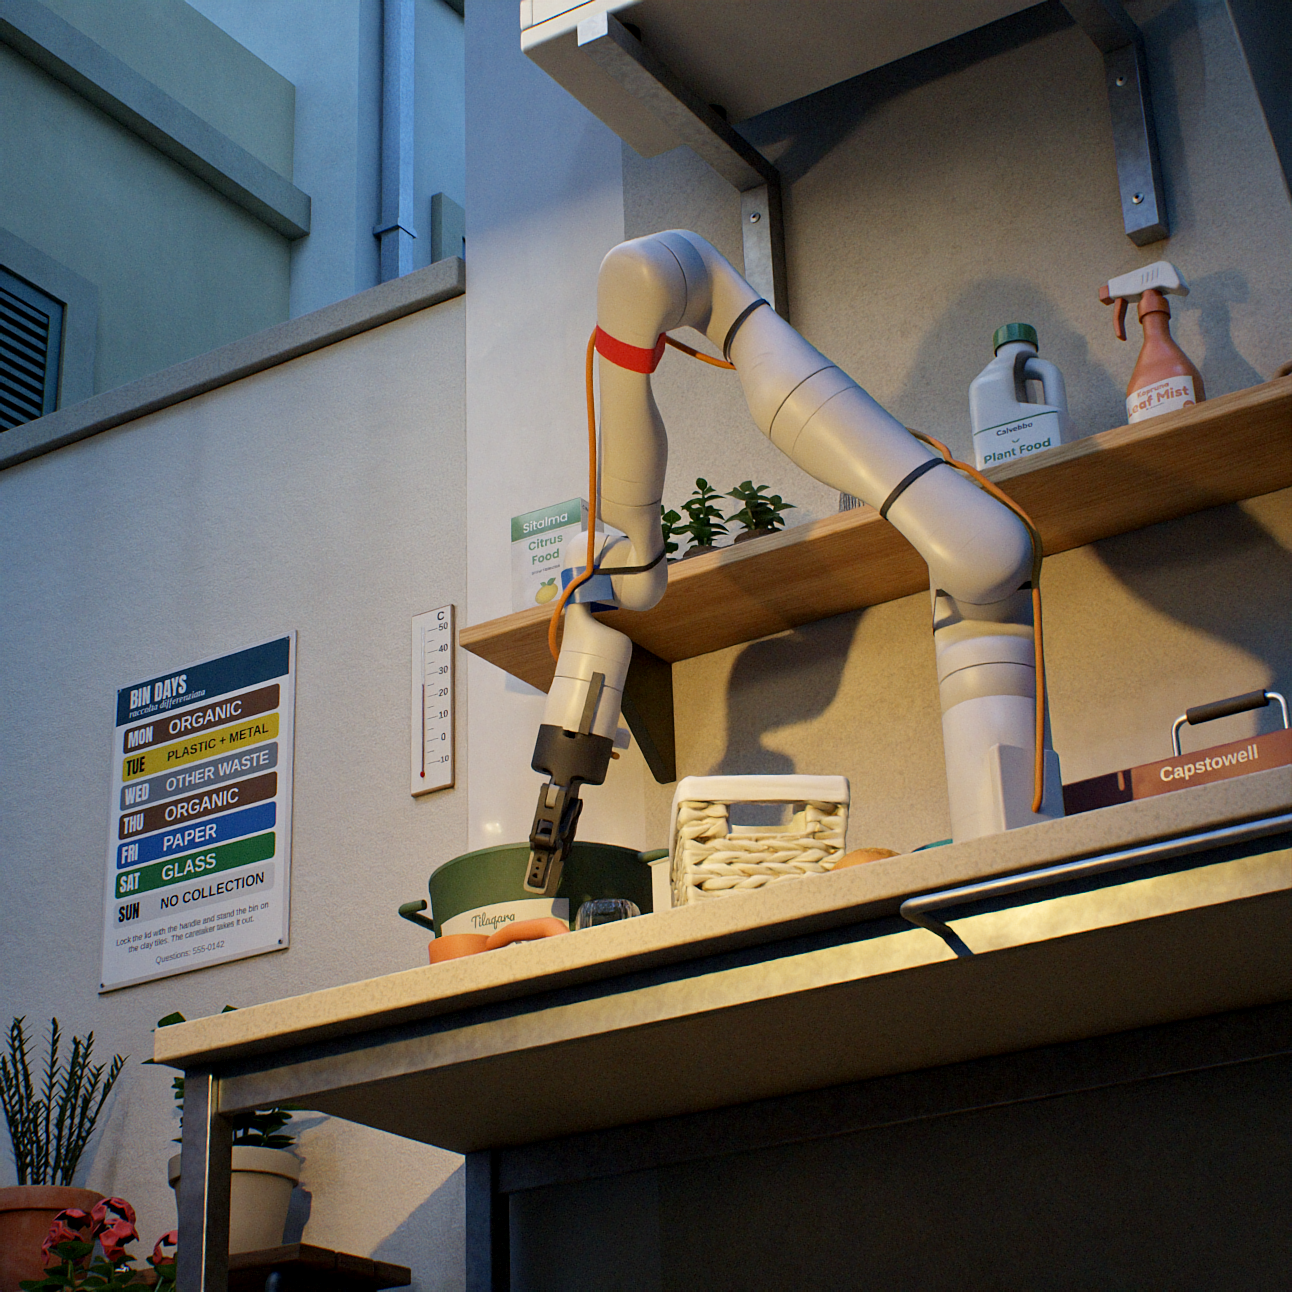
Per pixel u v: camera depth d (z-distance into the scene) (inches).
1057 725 108.72
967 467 91.44
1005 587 89.18
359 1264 113.29
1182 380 105.35
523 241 135.63
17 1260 121.09
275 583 136.90
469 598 129.09
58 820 139.67
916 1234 104.26
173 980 131.07
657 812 118.36
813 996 94.47
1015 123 120.79
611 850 106.16
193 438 144.36
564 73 121.24
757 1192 108.83
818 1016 96.84
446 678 127.64
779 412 93.10
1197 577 107.55
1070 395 114.00
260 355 142.51
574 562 102.22
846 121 126.44
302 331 141.33
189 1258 96.95
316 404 139.91
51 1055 127.42
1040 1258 101.07
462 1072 102.35
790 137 128.05
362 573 133.69
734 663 118.89
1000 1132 103.80
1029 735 87.00
